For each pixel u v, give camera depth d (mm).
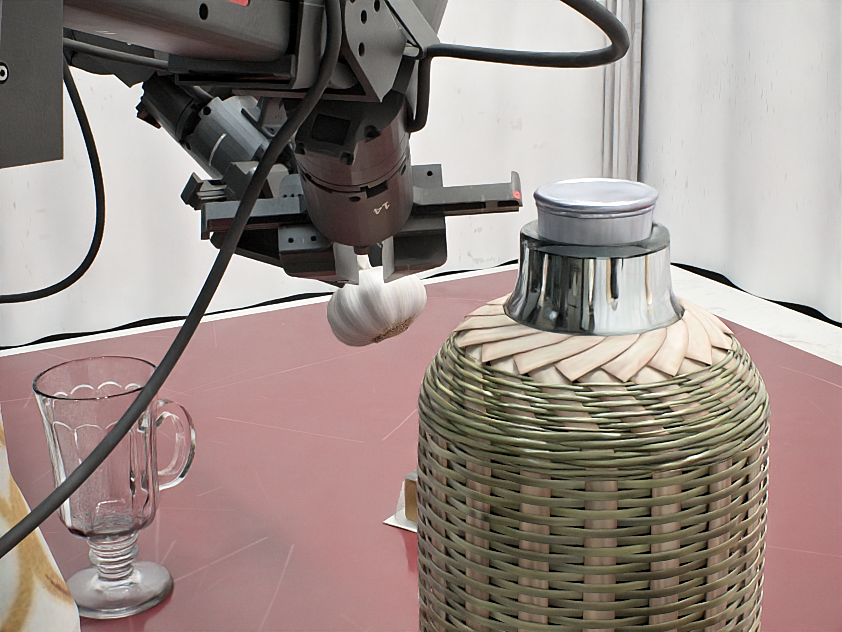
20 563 571
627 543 532
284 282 1477
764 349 1287
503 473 538
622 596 539
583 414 526
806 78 1358
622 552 532
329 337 1346
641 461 522
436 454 569
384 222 686
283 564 899
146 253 1398
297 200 718
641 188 569
